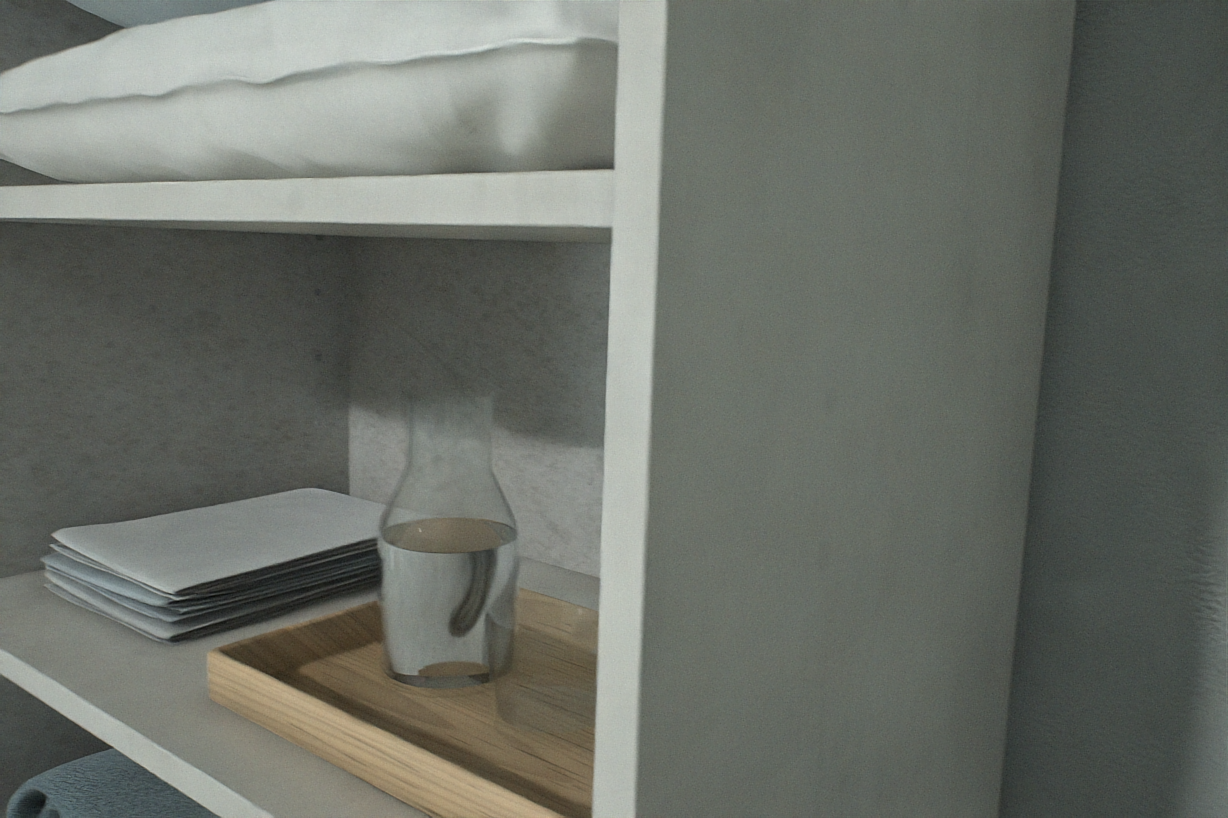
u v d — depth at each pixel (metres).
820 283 0.394
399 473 1.003
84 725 0.598
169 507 0.903
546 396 0.874
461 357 0.933
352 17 0.436
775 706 0.407
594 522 0.854
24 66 0.643
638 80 0.309
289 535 0.814
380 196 0.392
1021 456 0.621
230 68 0.487
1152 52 0.593
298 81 0.455
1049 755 0.668
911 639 0.514
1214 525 0.597
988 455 0.573
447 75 0.398
